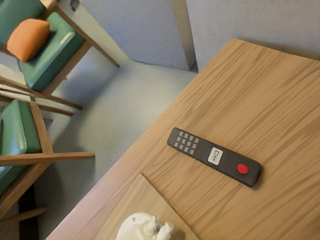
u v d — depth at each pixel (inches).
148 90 40.44
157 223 9.69
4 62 88.24
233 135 9.77
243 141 9.41
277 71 9.80
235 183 8.93
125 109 42.25
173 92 36.42
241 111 10.01
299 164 8.00
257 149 8.95
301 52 10.34
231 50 11.75
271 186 8.20
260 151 8.86
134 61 47.14
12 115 34.07
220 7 11.86
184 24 25.26
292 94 9.06
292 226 7.50
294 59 9.61
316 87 8.70
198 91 11.96
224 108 10.59
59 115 58.05
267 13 9.80
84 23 74.13
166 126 12.33
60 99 45.21
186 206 9.77
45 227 42.11
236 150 9.43
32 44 35.47
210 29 14.66
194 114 11.51
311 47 9.70
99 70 54.97
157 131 12.58
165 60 36.75
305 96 8.77
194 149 10.05
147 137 12.86
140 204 10.92
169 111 12.65
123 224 10.67
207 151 9.62
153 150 12.19
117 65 48.95
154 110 37.39
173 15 21.69
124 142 38.66
